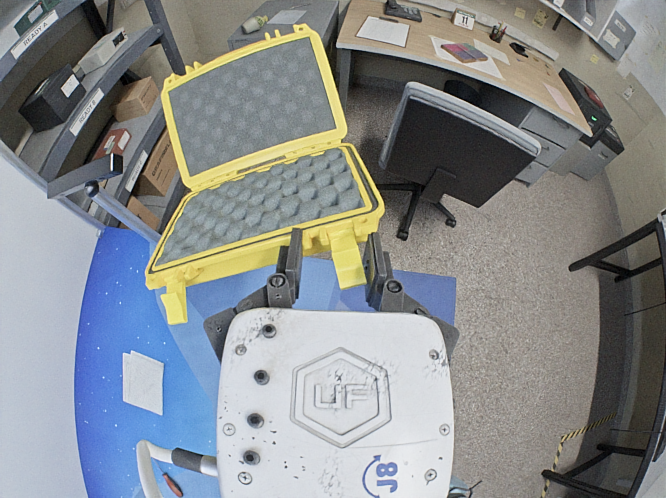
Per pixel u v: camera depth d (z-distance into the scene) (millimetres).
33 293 348
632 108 873
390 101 1756
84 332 513
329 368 102
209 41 1476
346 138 1622
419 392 96
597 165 1411
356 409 90
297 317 118
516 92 880
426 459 75
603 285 1335
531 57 1049
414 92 605
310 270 588
